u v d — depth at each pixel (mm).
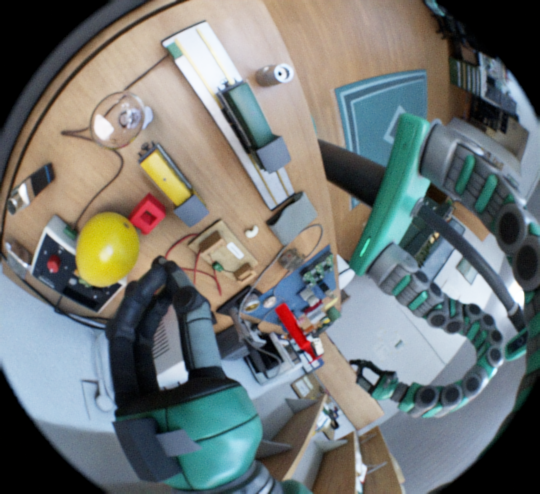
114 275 145
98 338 237
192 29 73
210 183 237
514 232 97
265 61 146
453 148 207
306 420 506
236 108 134
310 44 570
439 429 526
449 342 1677
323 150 652
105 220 133
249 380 701
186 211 197
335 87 849
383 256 531
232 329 556
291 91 192
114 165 146
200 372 73
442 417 652
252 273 368
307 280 561
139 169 169
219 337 550
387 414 1556
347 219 2018
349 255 2814
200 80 127
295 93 196
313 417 502
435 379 1454
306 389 1105
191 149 191
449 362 1477
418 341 1975
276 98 192
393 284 527
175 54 86
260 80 158
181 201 193
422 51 620
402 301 505
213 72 126
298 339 553
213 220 281
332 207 1712
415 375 1713
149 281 105
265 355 613
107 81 73
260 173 247
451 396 164
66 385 96
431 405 182
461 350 1402
